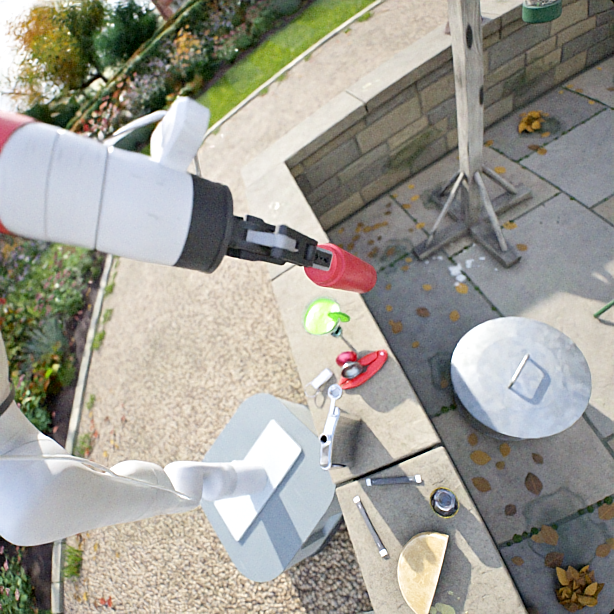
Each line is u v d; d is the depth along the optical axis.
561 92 1.325
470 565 0.408
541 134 1.285
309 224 0.993
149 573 1.176
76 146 0.140
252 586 0.951
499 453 0.862
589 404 0.791
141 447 1.577
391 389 0.603
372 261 1.467
